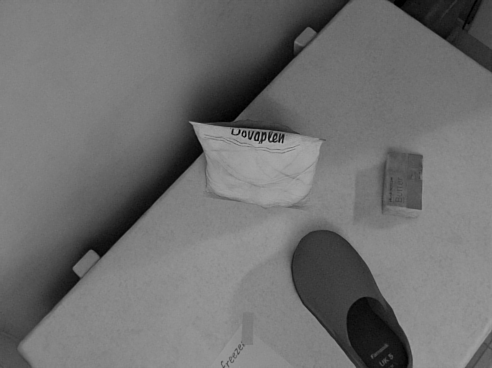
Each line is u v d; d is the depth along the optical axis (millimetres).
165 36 1016
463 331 1027
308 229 1100
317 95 1202
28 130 885
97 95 966
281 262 1079
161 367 1017
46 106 884
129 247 1095
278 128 908
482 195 1117
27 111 858
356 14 1271
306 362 1014
